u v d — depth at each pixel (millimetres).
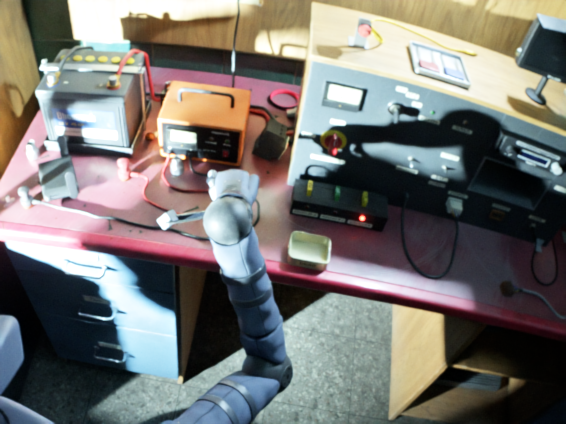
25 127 1506
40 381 1917
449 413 1744
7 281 1620
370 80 892
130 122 1192
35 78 1481
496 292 1073
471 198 1082
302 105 1023
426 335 1575
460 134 936
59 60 1163
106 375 1923
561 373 1389
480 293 1072
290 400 1869
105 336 1631
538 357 1416
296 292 2063
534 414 1545
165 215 855
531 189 1046
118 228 1156
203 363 1938
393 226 1153
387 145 1025
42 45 1404
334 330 1987
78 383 1911
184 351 1746
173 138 1181
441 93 864
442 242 1133
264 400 924
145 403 1874
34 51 1420
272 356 938
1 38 1211
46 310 1554
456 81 846
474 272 1097
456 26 1033
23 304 1781
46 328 1669
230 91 1181
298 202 1126
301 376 1908
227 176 927
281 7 1144
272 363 951
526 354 1422
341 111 979
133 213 1174
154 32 1293
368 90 915
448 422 1811
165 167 1222
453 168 1023
